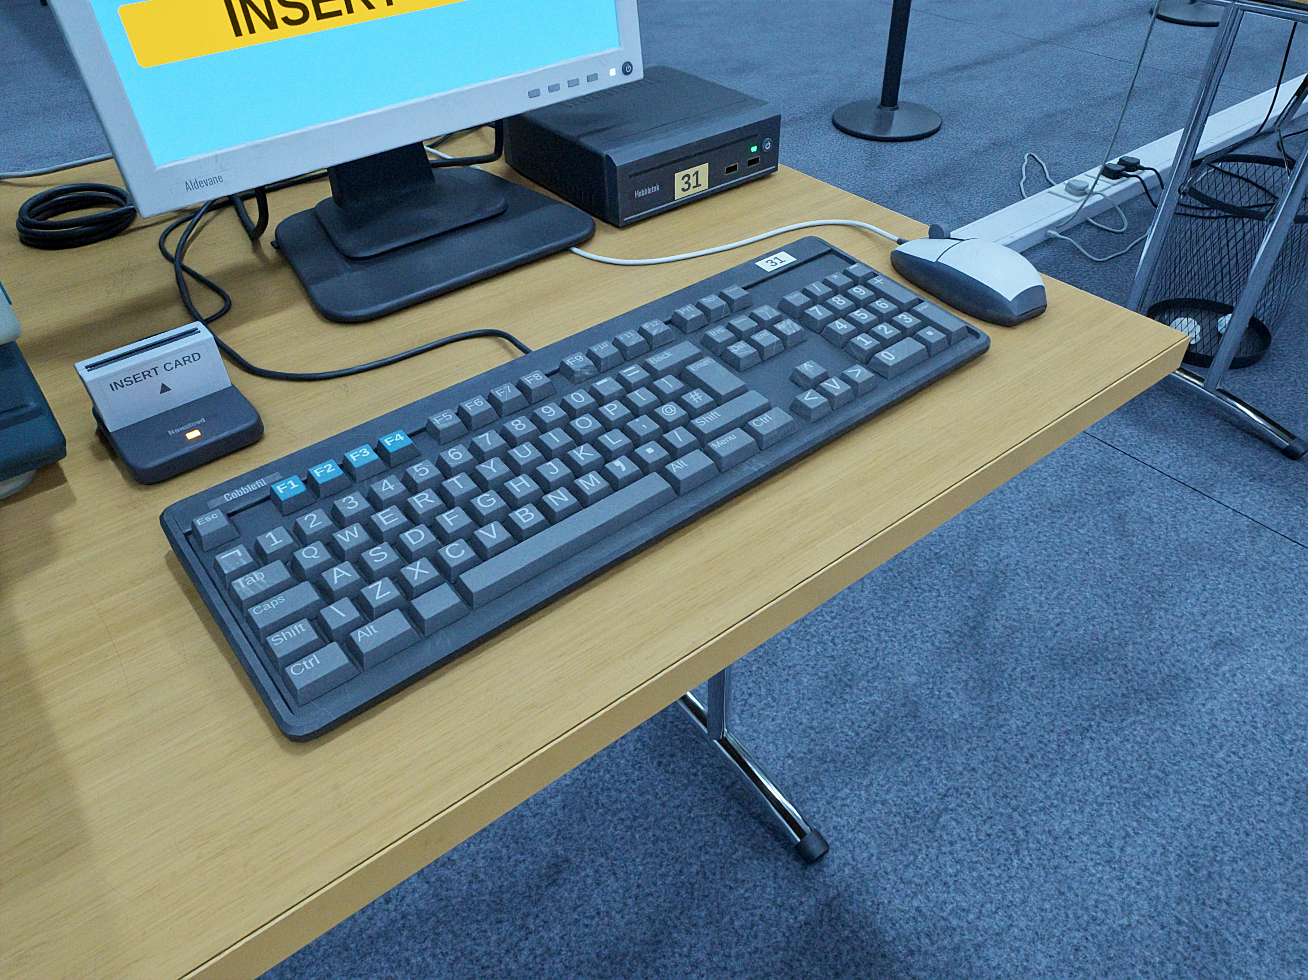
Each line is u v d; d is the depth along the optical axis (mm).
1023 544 1487
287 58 573
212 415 525
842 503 481
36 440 466
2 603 441
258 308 649
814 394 521
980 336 575
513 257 673
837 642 1344
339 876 336
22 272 698
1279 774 1167
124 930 322
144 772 370
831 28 3717
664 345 563
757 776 1120
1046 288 644
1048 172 2594
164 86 540
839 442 519
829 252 646
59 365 599
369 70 605
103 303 659
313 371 587
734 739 1151
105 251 722
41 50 3741
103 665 411
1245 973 990
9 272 699
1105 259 2193
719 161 753
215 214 769
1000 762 1190
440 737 379
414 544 432
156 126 546
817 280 620
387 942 1036
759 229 724
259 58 564
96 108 522
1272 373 1831
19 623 431
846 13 3880
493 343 607
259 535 444
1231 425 1708
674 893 1070
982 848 1103
